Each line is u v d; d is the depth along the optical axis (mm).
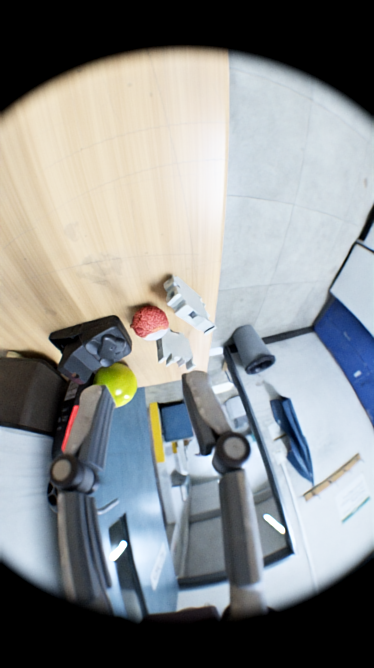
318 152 347
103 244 95
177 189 77
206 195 83
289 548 448
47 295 111
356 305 934
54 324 137
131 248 103
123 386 182
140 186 72
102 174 60
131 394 195
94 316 144
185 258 120
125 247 102
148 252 109
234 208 624
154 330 133
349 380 1181
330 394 1168
